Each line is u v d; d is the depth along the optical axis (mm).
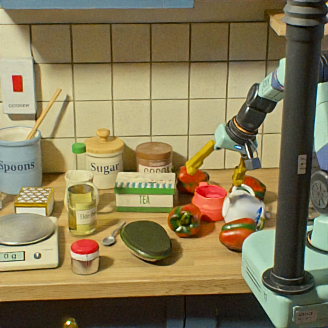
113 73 2174
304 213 1321
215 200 1962
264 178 2241
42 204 1951
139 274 1740
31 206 1951
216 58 2177
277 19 2012
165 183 2025
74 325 1754
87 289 1715
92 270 1736
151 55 2166
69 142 2237
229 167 2298
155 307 1796
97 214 2021
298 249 1341
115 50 2151
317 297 1368
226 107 2234
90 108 2205
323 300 1372
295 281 1358
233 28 2151
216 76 2195
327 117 1452
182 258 1808
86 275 1736
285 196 1310
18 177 2101
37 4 1803
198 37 2153
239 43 2167
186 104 2220
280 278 1361
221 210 1972
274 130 2265
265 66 2199
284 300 1357
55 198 2111
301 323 1379
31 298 1714
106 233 1923
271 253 1484
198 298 1786
